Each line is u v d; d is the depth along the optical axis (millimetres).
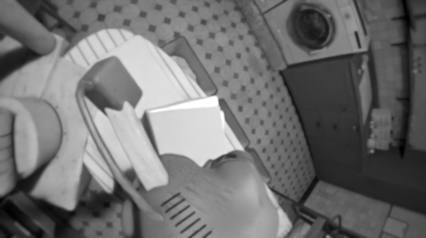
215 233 54
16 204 474
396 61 1017
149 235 53
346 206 1798
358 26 816
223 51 1424
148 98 358
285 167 2031
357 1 726
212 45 1365
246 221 64
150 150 66
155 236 52
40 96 221
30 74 200
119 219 1067
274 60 1620
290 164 2084
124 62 321
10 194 526
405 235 920
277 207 647
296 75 1582
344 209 1784
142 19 1046
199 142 215
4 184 89
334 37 1004
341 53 1065
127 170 343
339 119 1461
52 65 229
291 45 1402
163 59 367
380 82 1294
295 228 2474
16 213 472
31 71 201
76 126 275
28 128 149
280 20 1297
